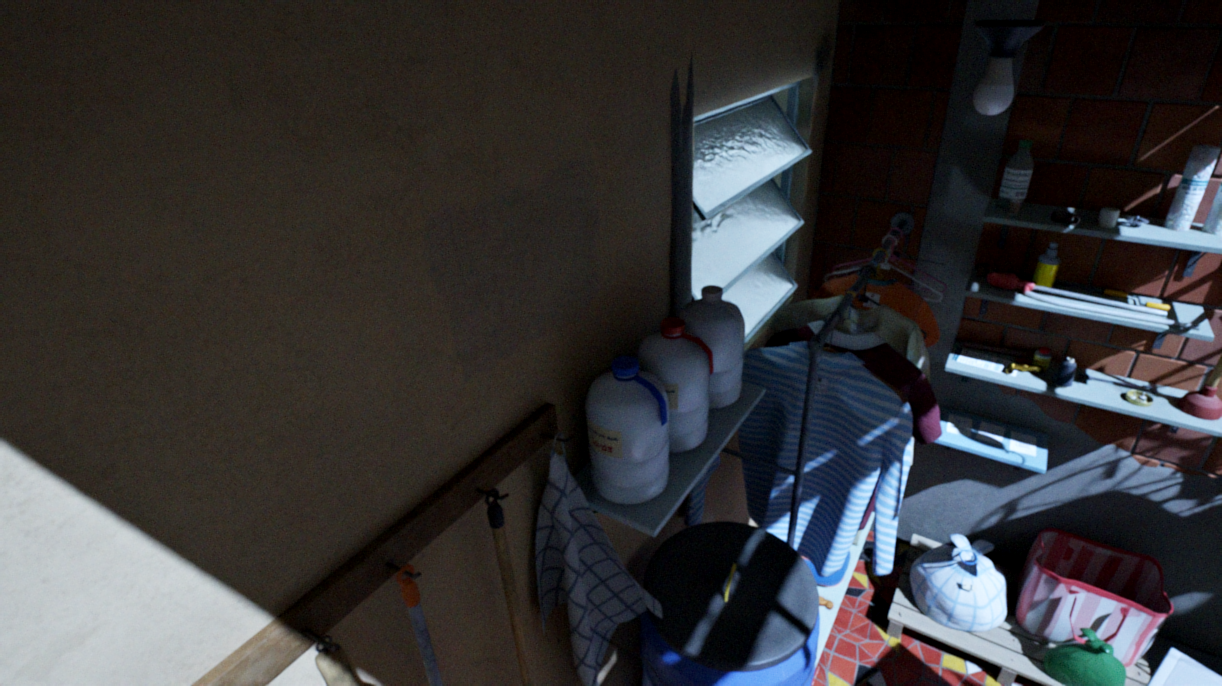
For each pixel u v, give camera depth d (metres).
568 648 1.505
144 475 0.605
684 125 1.371
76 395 0.542
